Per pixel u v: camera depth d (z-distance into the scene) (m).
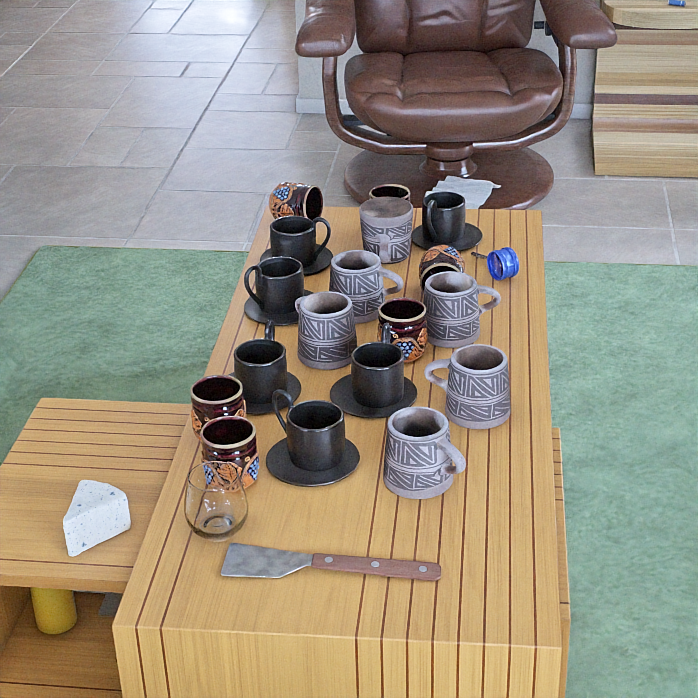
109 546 2.068
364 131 3.977
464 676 1.837
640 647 2.312
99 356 3.208
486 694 1.850
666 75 4.182
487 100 3.604
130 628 1.855
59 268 3.601
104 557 2.046
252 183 4.082
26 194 4.056
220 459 2.067
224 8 5.640
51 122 4.564
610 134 4.226
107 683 2.173
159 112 4.618
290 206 2.878
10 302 3.443
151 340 3.261
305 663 1.855
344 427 2.141
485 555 1.962
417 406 2.111
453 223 2.801
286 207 2.881
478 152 3.971
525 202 3.834
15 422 2.971
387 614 1.860
